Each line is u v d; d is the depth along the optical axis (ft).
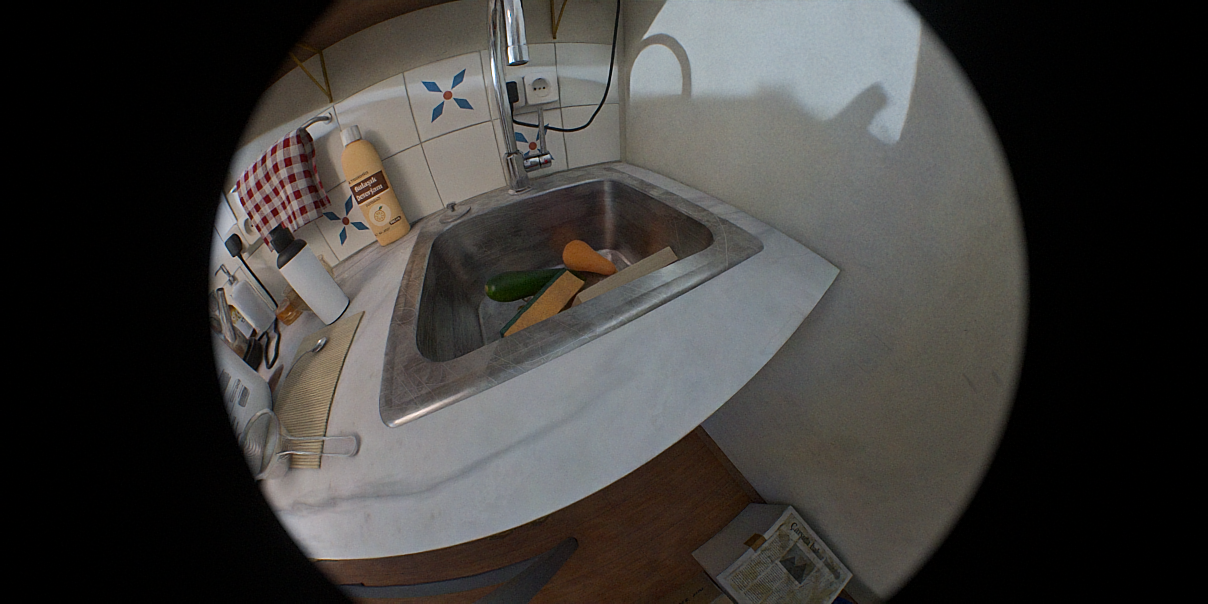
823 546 0.899
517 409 0.433
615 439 0.393
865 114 0.417
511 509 0.285
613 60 1.186
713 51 0.773
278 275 0.604
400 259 0.909
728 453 2.286
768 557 1.007
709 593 0.990
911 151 0.330
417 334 0.582
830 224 0.759
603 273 1.567
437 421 0.392
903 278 0.517
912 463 0.441
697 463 2.502
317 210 0.633
